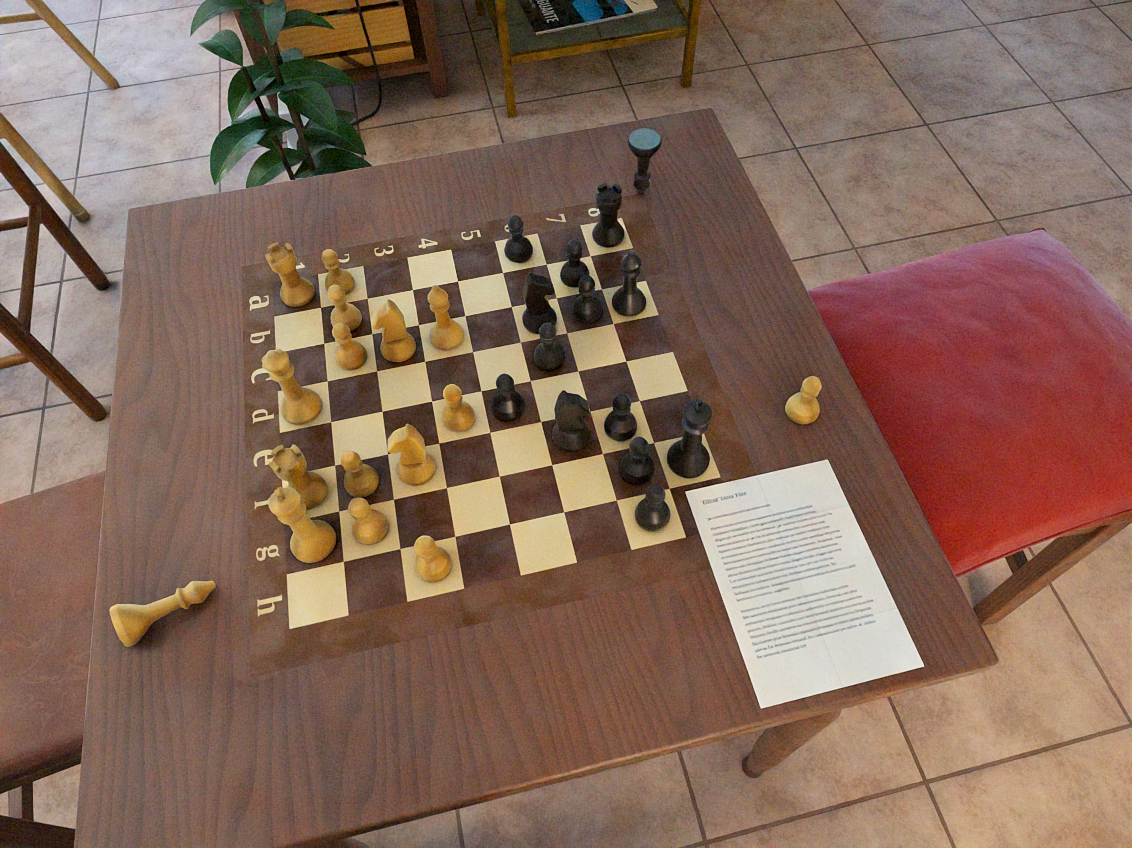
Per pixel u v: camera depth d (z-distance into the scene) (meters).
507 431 0.701
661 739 0.564
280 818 0.542
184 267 0.814
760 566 0.630
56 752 0.811
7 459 1.513
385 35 1.921
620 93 2.057
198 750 0.566
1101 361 0.883
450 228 0.835
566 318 0.768
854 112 1.998
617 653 0.597
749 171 1.891
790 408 0.695
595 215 0.841
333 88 2.093
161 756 0.565
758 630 0.603
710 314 0.767
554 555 0.639
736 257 0.805
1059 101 2.004
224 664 0.598
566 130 1.984
